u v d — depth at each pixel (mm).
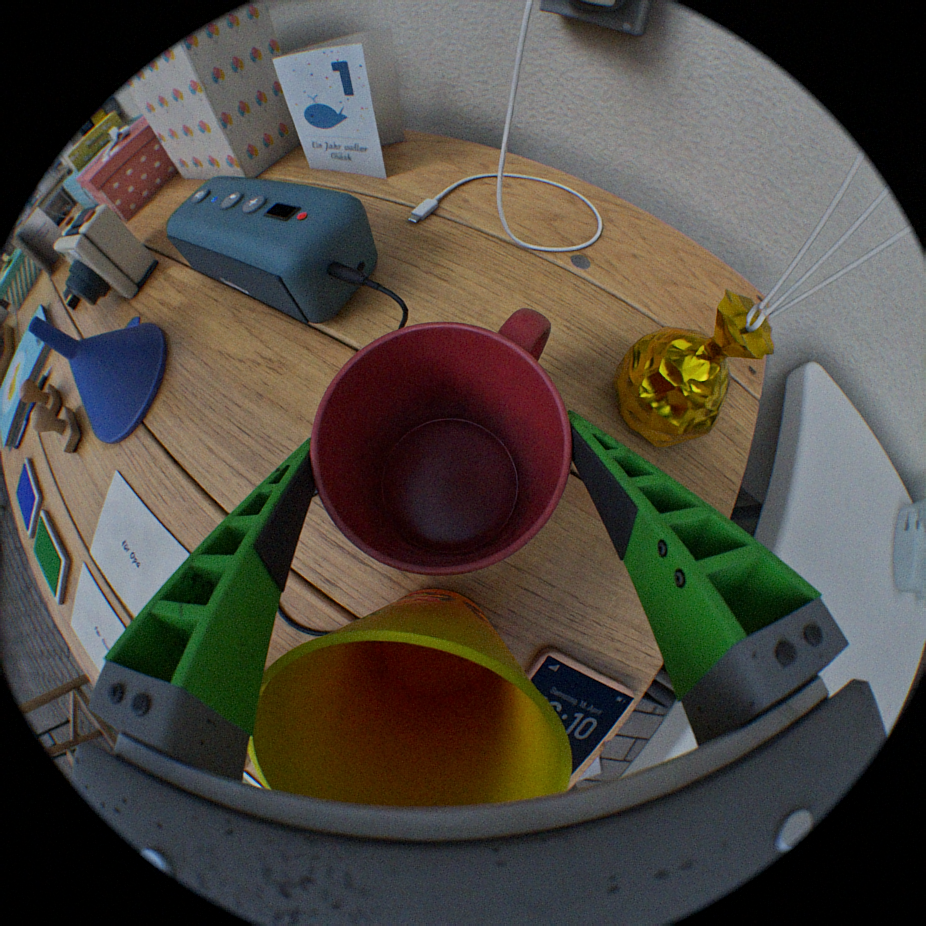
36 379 228
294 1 105
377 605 189
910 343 130
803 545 210
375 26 158
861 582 198
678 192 235
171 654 52
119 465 204
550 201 253
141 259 224
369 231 191
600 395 214
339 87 161
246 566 65
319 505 200
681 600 54
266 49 135
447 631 79
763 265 236
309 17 137
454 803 82
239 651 55
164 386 218
